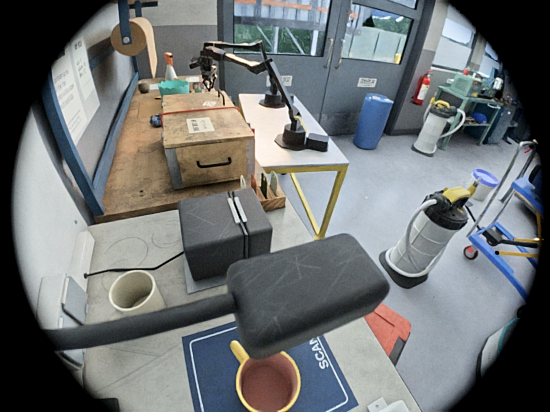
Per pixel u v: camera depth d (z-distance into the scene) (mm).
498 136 3853
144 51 1779
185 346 402
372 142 3023
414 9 2445
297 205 2127
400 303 1477
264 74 2421
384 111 2736
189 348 401
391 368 399
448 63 3177
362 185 2459
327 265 185
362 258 193
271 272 176
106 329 125
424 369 1167
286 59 2395
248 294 161
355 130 3412
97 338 122
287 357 320
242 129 771
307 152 1212
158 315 138
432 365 1182
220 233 452
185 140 684
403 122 3492
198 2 1689
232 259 489
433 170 2875
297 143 1230
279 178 2425
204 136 712
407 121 3510
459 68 3318
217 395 350
